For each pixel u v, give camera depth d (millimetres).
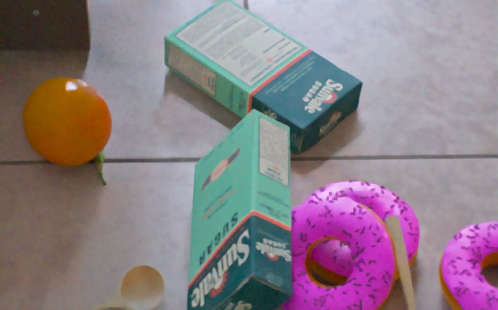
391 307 873
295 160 981
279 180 854
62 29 1050
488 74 1071
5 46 1062
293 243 845
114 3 1125
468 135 1011
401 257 858
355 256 832
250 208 818
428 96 1046
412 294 847
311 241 847
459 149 998
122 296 863
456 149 998
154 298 860
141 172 963
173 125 1005
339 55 1082
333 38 1100
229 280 797
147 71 1055
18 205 931
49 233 911
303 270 846
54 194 941
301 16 1122
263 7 1130
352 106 1012
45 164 965
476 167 983
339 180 966
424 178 971
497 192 963
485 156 993
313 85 993
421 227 932
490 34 1114
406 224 889
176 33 1027
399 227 871
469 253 871
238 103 999
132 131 998
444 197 957
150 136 994
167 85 1042
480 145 1003
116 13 1114
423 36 1107
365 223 830
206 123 1009
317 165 977
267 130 883
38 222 919
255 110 890
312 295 836
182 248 906
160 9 1121
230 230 827
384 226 838
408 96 1045
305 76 1000
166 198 943
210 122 1010
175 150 983
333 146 995
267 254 795
